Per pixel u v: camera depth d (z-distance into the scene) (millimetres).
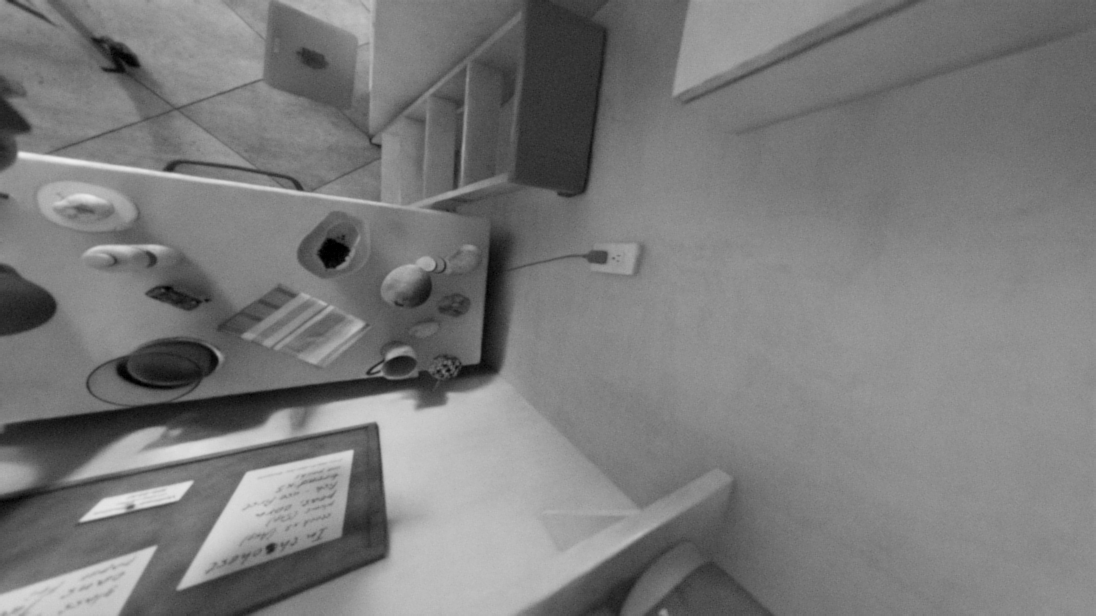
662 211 480
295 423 682
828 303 308
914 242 260
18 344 521
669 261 468
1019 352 218
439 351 909
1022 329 217
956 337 241
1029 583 214
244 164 1194
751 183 370
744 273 376
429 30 703
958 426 240
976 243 234
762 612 250
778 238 346
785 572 337
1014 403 220
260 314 665
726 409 393
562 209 722
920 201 258
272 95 1196
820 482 312
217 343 651
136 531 405
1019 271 218
